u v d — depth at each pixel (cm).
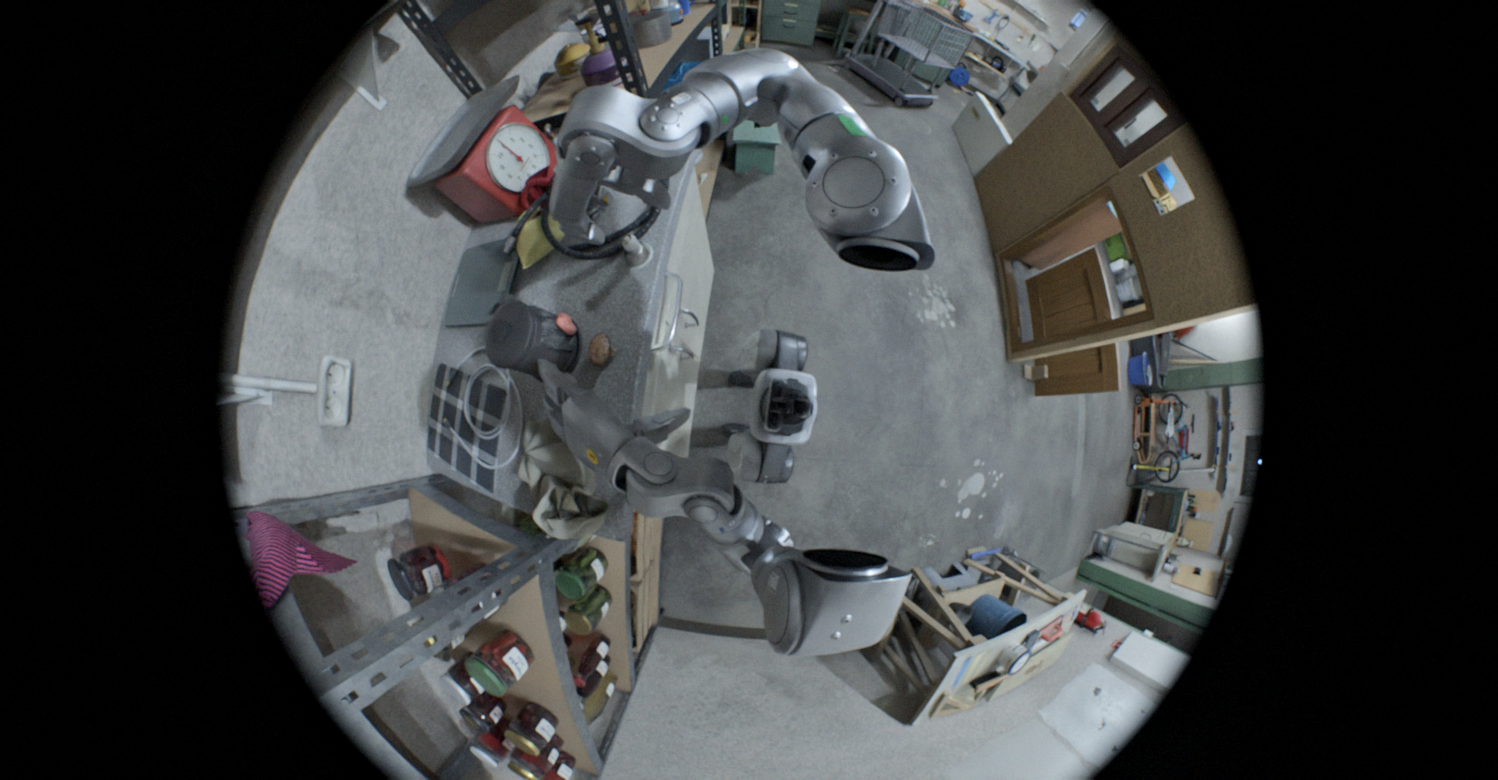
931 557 119.0
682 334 75.0
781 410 42.6
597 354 35.6
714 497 23.4
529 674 28.0
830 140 13.7
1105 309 66.9
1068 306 94.0
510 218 41.1
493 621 28.8
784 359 52.9
